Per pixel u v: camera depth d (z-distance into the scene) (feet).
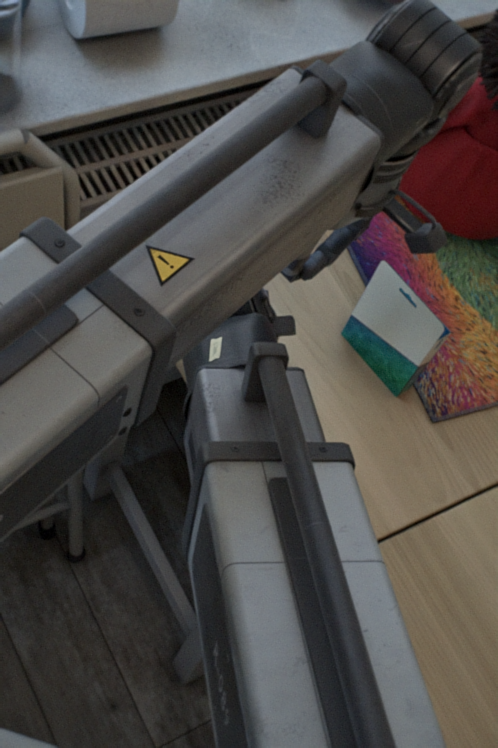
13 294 1.545
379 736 1.380
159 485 5.982
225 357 2.171
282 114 1.709
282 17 3.918
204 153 1.789
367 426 3.624
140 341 1.552
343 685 1.458
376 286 3.485
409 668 1.591
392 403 3.693
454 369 3.810
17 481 1.459
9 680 5.289
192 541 1.979
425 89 2.061
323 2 4.008
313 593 1.659
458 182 3.822
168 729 5.338
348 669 1.462
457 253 4.087
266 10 3.918
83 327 1.543
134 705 5.359
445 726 3.167
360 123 1.903
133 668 5.448
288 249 1.895
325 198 1.854
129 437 6.090
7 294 1.543
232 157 1.644
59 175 3.507
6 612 5.450
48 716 5.246
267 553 1.721
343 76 1.967
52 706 5.273
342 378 3.699
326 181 1.821
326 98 1.778
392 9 2.147
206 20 3.824
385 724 1.399
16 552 5.615
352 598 1.677
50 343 1.510
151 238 1.678
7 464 1.417
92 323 1.549
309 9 3.972
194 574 1.929
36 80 3.509
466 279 4.032
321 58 3.884
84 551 5.604
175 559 5.786
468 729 3.178
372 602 1.678
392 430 3.638
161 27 3.757
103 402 1.540
